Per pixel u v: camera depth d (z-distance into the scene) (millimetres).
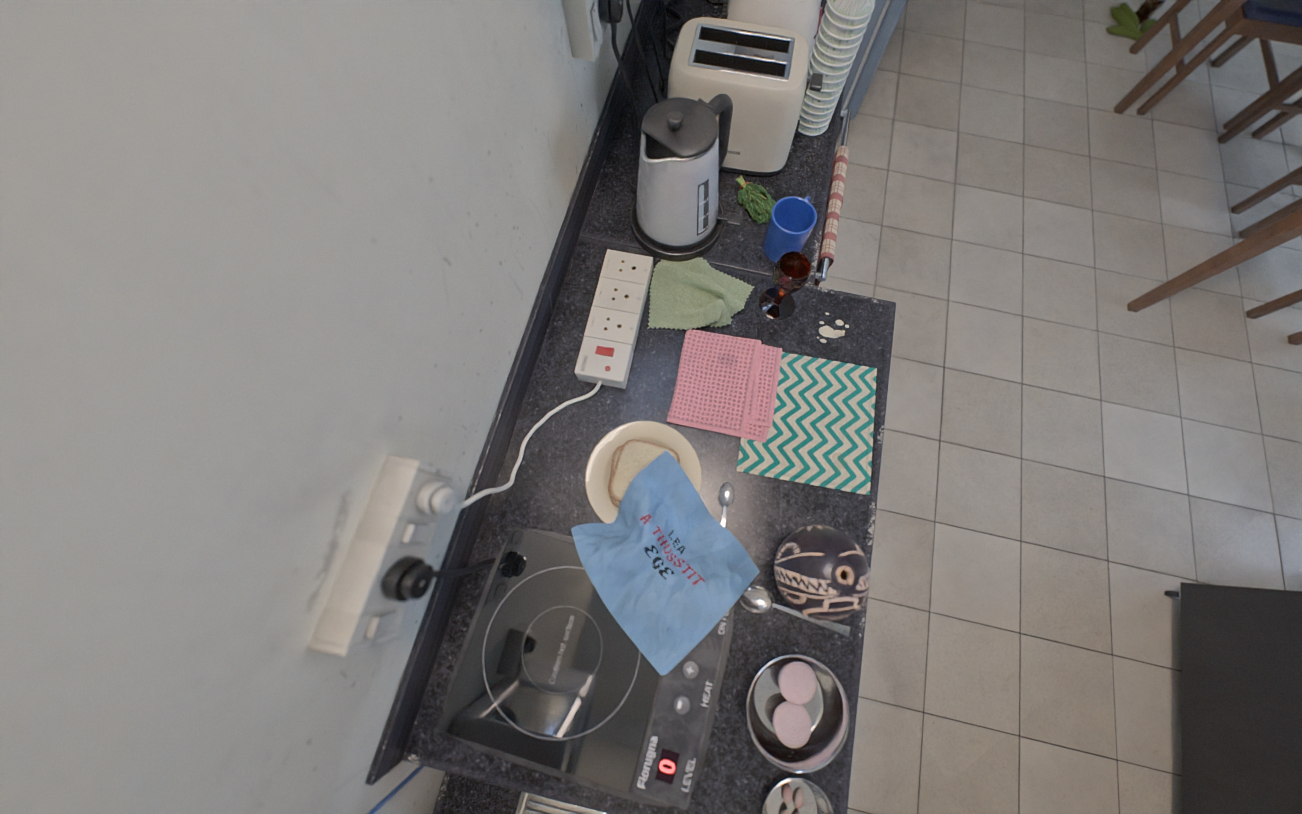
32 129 198
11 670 229
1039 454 1672
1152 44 2283
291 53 297
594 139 872
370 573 447
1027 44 2265
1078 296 1864
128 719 288
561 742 599
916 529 1587
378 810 629
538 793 634
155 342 258
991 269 1892
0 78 187
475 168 524
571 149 789
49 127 202
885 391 813
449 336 547
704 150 685
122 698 282
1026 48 2257
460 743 649
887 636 1489
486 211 567
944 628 1499
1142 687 1461
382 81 372
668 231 818
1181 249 1939
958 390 1737
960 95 2162
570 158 794
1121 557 1574
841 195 1003
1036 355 1785
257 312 312
